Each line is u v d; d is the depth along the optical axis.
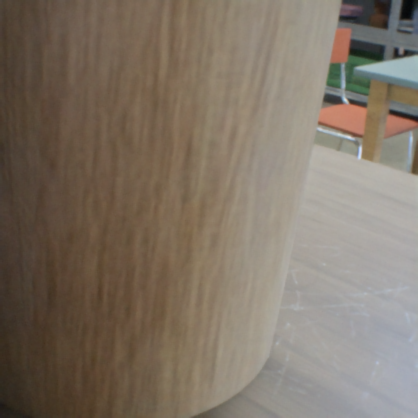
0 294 0.302
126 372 0.314
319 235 0.573
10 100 0.251
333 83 4.770
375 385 0.381
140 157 0.261
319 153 0.795
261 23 0.256
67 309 0.295
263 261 0.329
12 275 0.293
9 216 0.277
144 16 0.234
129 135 0.256
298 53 0.280
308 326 0.437
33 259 0.285
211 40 0.247
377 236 0.579
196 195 0.278
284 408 0.357
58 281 0.288
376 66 2.338
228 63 0.255
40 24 0.234
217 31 0.246
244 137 0.278
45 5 0.230
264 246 0.323
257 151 0.287
